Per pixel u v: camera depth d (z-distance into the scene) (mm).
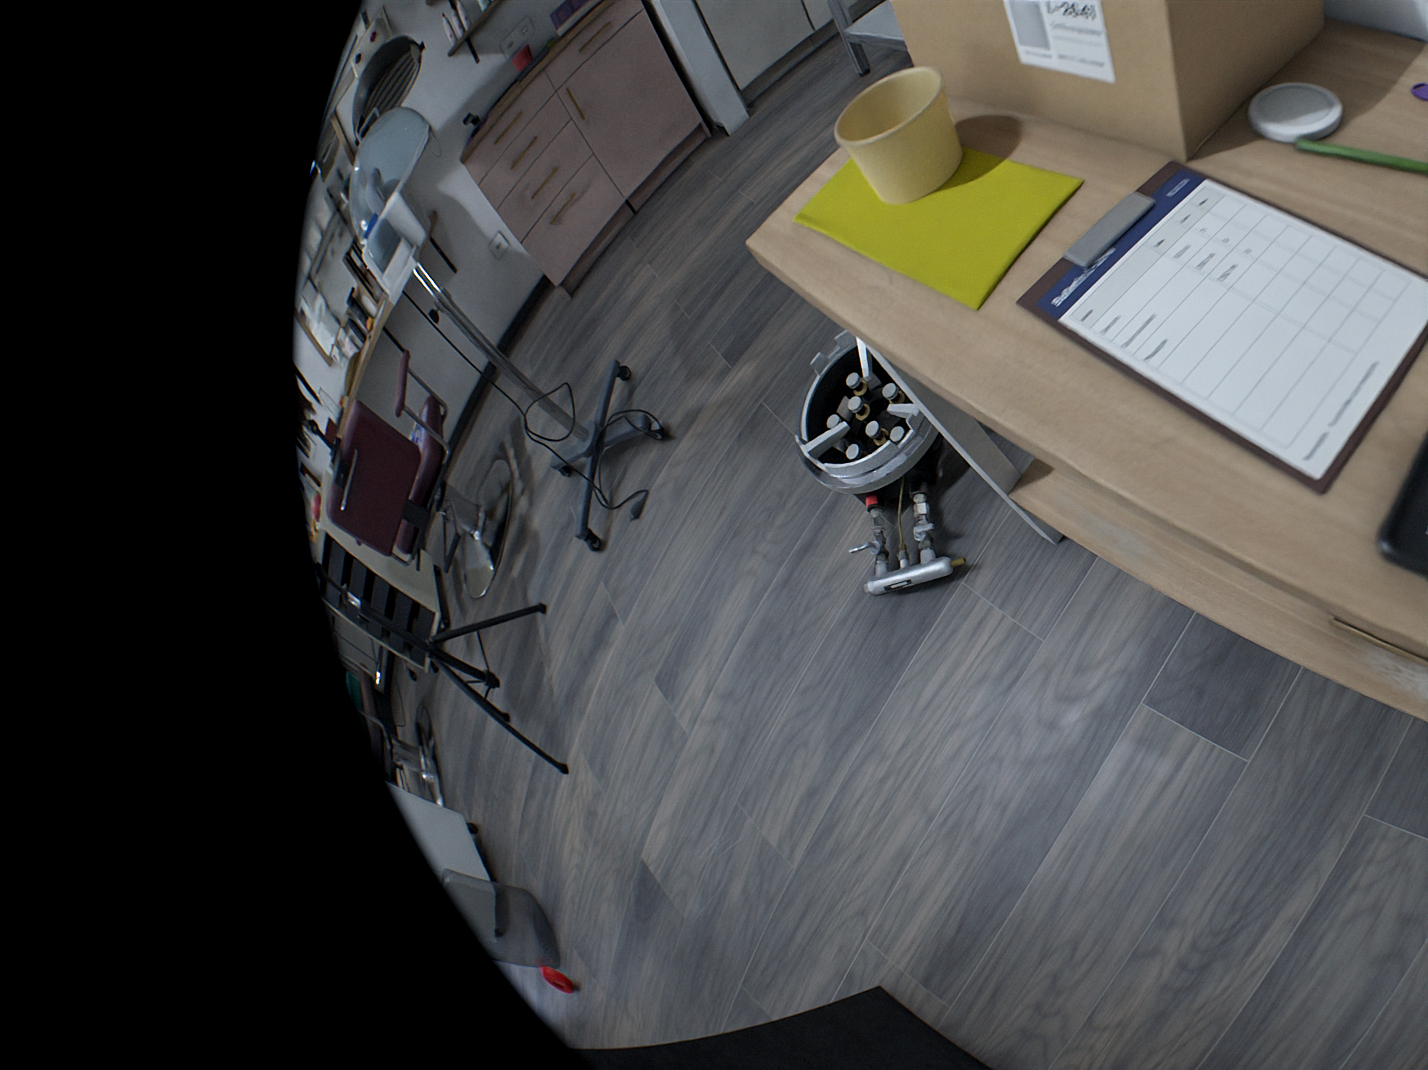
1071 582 1082
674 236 1619
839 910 677
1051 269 416
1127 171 472
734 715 855
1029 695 967
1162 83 421
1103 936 738
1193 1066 598
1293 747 939
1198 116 461
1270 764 923
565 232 1366
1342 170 471
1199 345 383
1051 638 1025
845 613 1013
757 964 539
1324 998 688
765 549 1065
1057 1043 599
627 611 921
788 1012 489
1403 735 948
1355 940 751
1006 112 522
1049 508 909
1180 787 897
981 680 974
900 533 1065
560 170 1251
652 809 669
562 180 1276
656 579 982
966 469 1193
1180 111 437
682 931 510
